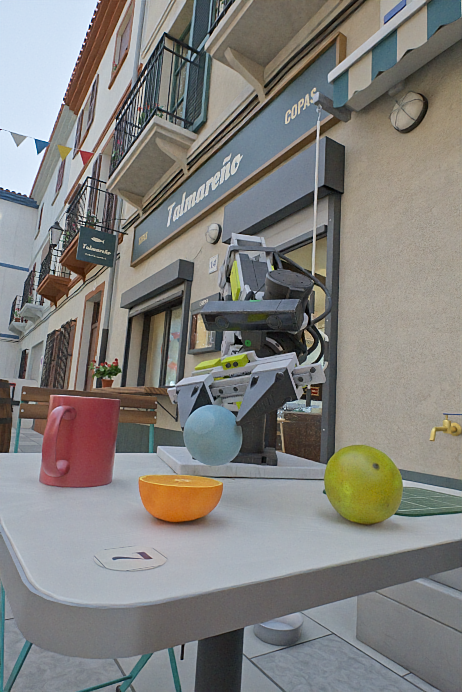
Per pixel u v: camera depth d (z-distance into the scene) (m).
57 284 9.550
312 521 0.381
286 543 0.310
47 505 0.374
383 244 2.251
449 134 2.013
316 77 2.872
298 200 2.680
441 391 1.865
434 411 1.879
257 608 0.234
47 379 9.889
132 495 0.439
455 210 1.931
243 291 0.632
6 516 0.331
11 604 0.231
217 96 4.311
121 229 6.655
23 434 9.672
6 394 3.086
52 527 0.311
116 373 5.273
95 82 10.408
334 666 1.447
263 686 1.316
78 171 10.918
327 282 2.487
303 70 3.006
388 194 2.271
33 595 0.205
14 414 5.227
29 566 0.236
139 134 4.828
